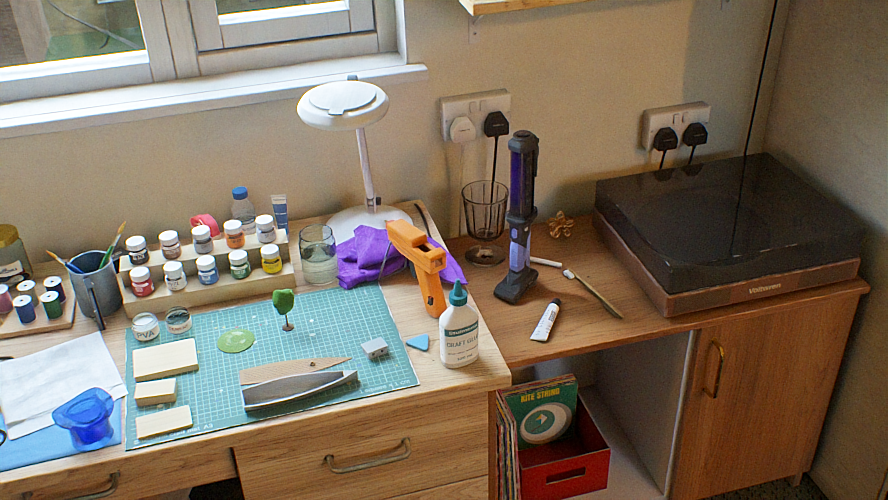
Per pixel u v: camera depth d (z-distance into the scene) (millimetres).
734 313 1722
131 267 1583
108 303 1570
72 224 1762
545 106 1907
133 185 1752
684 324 1699
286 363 1453
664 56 1920
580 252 1912
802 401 1944
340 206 1903
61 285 1589
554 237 1949
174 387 1390
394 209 1818
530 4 1426
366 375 1425
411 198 1941
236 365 1456
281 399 1383
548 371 2271
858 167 1806
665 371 1902
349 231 1744
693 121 1987
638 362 2034
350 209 1823
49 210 1733
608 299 1772
